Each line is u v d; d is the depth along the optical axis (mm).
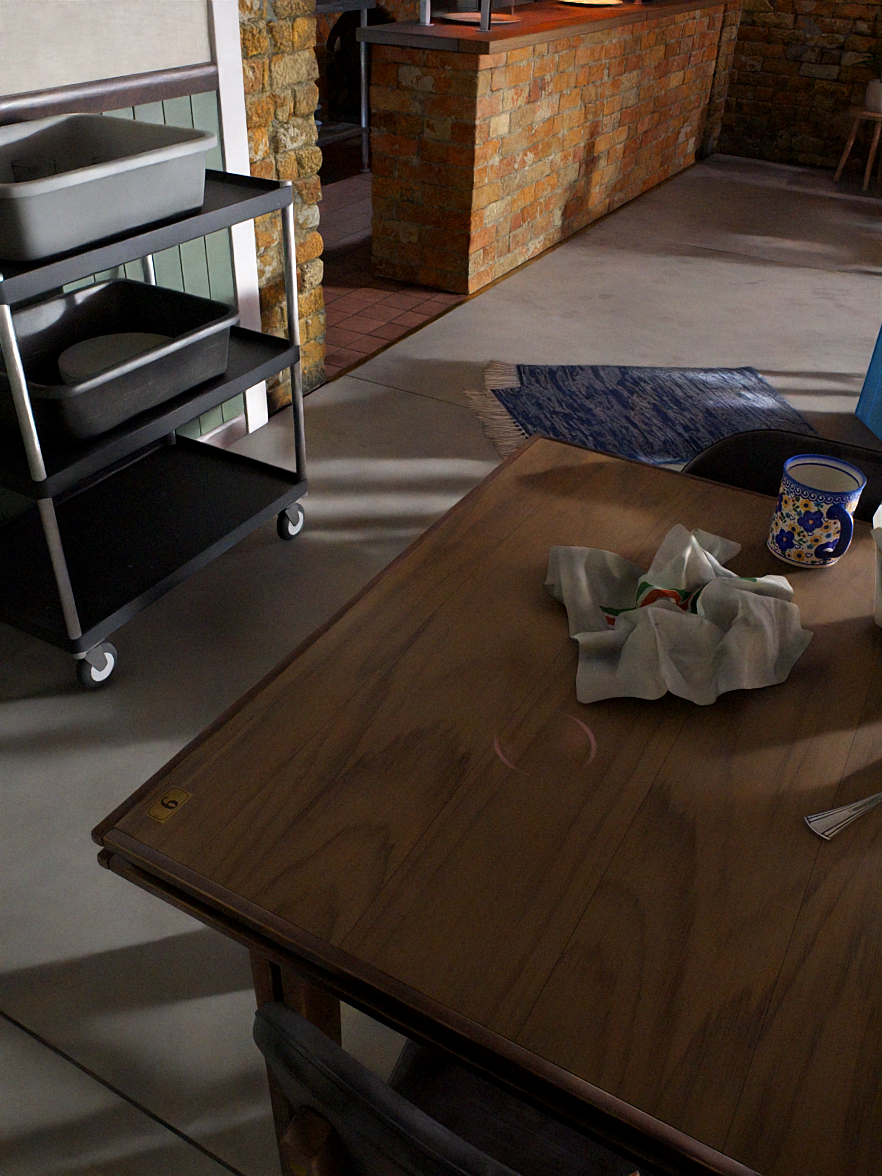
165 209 1865
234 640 2211
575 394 3331
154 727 1976
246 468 2550
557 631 945
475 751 810
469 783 781
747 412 3256
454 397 3305
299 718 836
